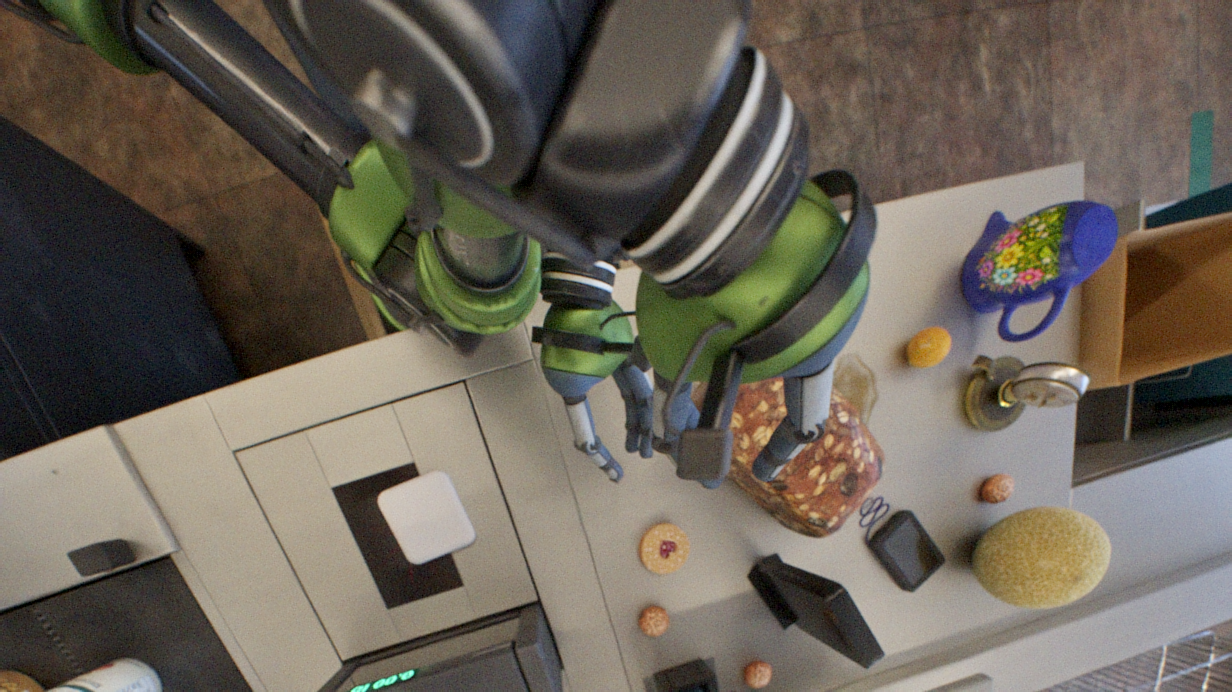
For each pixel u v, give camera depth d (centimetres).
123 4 26.1
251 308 114.0
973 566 64.3
